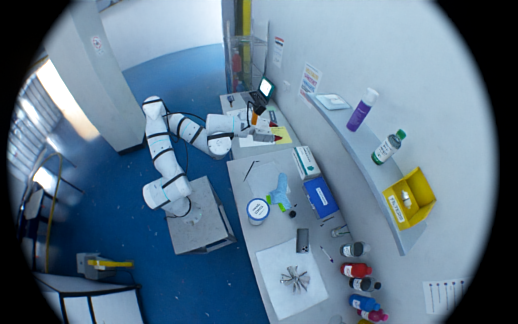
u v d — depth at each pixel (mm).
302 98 1026
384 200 346
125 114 1568
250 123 645
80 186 1603
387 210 329
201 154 2046
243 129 611
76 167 1815
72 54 481
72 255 925
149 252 1278
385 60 330
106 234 1282
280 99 1414
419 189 317
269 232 780
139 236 1361
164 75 3854
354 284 537
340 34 468
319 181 897
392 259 434
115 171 1833
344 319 458
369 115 516
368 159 431
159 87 3338
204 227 826
